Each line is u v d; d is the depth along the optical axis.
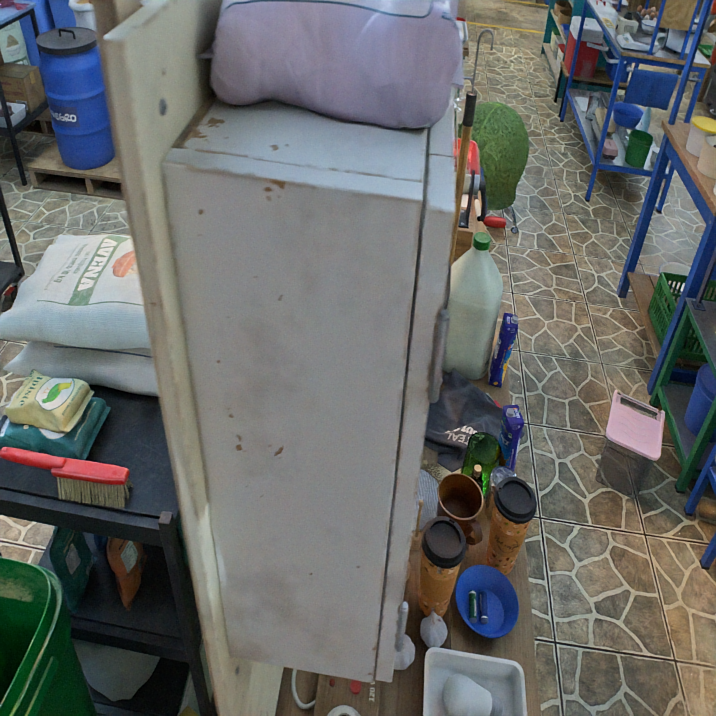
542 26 7.279
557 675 1.998
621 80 5.128
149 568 1.565
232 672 0.635
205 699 1.555
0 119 3.730
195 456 0.448
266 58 0.369
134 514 1.216
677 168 2.878
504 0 7.998
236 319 0.387
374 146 0.369
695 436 2.611
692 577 2.279
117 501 1.212
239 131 0.370
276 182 0.333
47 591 1.224
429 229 0.339
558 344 3.179
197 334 0.397
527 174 4.516
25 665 1.074
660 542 2.380
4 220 2.907
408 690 1.013
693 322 2.546
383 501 0.461
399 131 0.386
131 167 0.317
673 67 3.754
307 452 0.443
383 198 0.330
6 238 3.494
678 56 3.765
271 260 0.360
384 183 0.338
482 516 1.261
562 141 4.973
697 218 4.243
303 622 0.562
